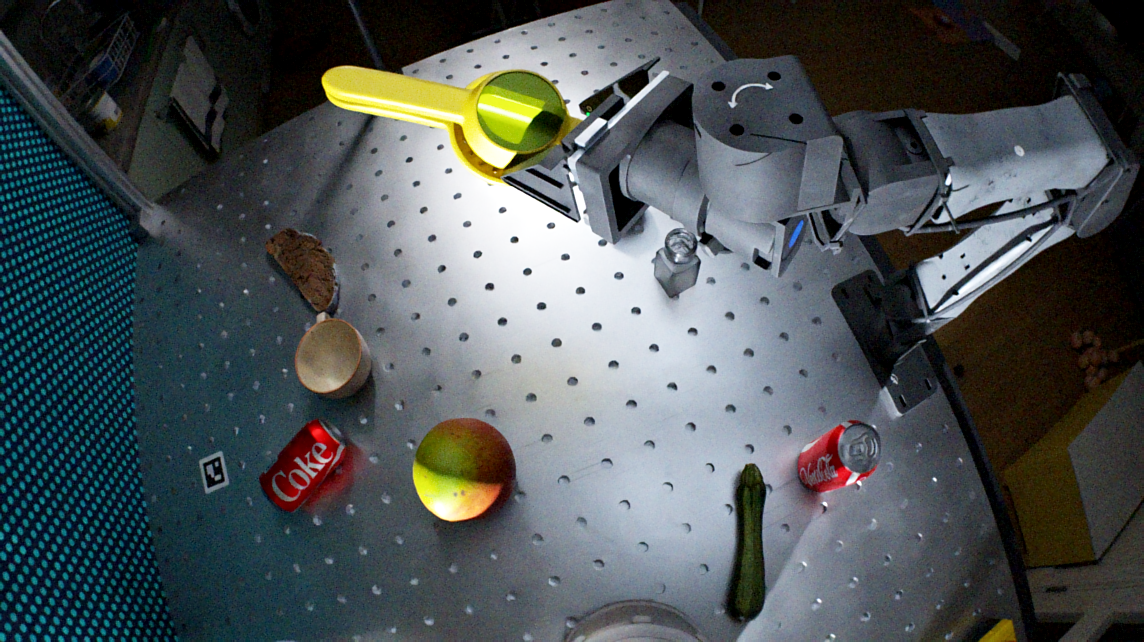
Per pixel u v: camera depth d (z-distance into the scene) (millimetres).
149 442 652
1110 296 1466
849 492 559
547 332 668
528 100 367
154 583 546
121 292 723
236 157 852
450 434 514
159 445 649
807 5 2174
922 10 2164
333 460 587
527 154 390
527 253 712
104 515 505
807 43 2056
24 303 451
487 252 718
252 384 675
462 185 764
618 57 844
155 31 1149
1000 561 488
